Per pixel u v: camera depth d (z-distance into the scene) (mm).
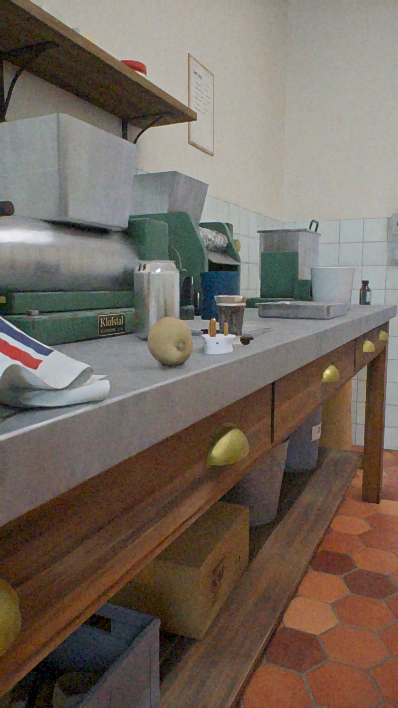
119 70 1245
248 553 1405
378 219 2934
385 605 1565
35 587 354
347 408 2667
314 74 2991
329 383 1200
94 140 799
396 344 2968
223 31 2241
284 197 3141
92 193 814
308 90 3014
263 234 1950
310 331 928
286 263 1901
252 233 2692
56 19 1045
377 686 1248
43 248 731
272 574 1358
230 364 571
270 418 823
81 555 398
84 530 400
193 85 2006
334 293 1646
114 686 788
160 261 749
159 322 520
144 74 1442
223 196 2334
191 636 1108
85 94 1398
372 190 2930
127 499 453
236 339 666
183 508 552
